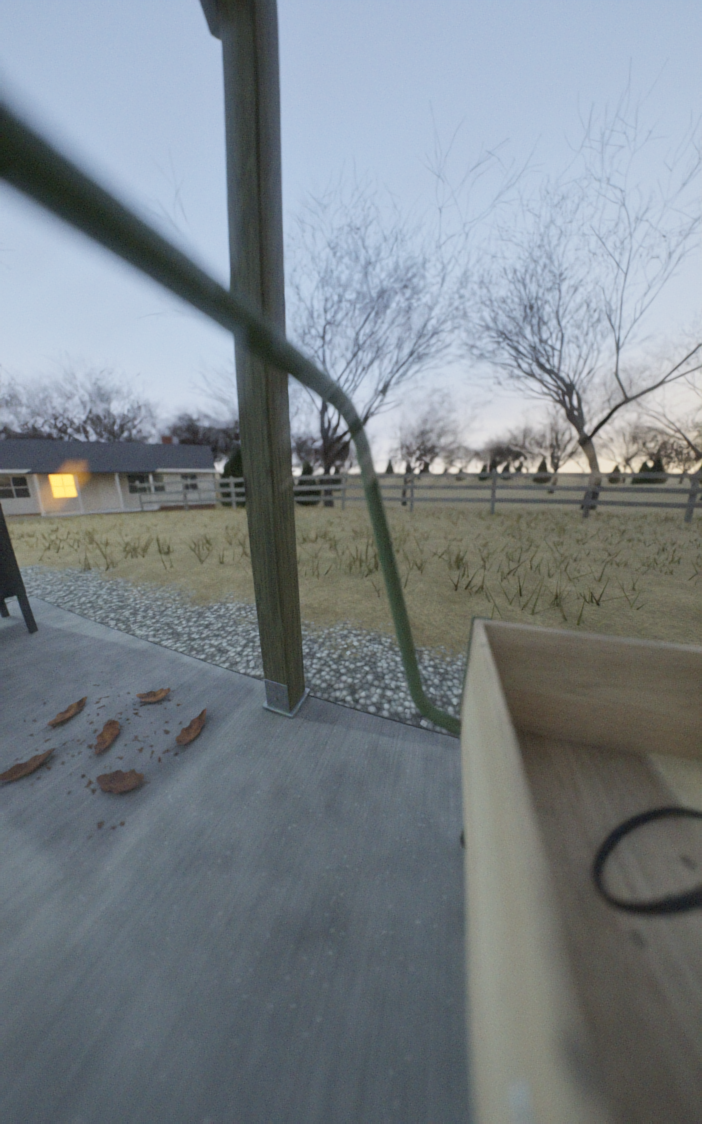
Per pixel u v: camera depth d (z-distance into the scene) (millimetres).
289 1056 235
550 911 105
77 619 1200
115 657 941
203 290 112
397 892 375
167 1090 219
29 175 58
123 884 367
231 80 409
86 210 70
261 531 610
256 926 335
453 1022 253
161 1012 257
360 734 663
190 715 709
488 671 273
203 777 549
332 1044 242
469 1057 233
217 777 550
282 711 720
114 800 488
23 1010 254
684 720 304
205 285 112
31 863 376
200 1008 261
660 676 305
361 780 551
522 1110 86
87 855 397
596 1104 66
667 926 178
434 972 292
